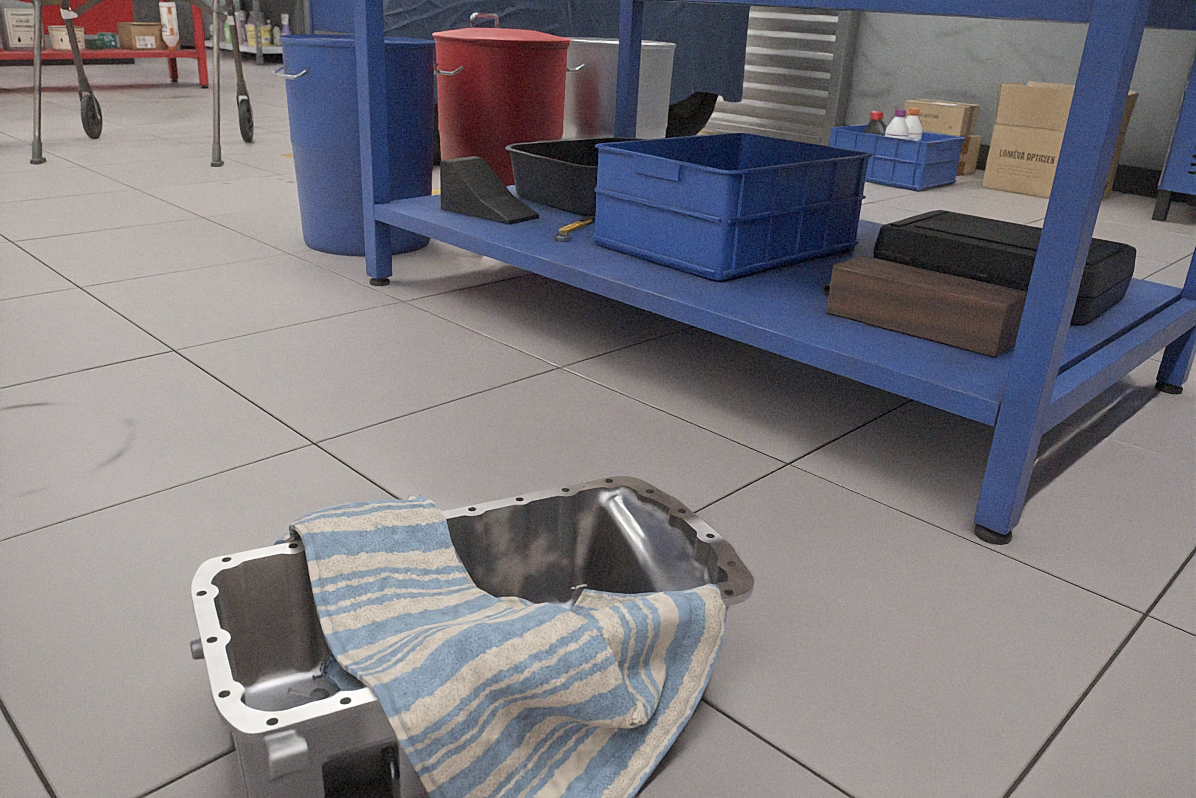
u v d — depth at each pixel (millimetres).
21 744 736
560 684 661
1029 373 1008
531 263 1548
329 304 1793
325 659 791
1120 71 876
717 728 790
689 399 1445
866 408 1445
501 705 658
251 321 1682
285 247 2167
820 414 1415
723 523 1104
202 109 4444
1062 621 953
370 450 1234
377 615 721
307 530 746
